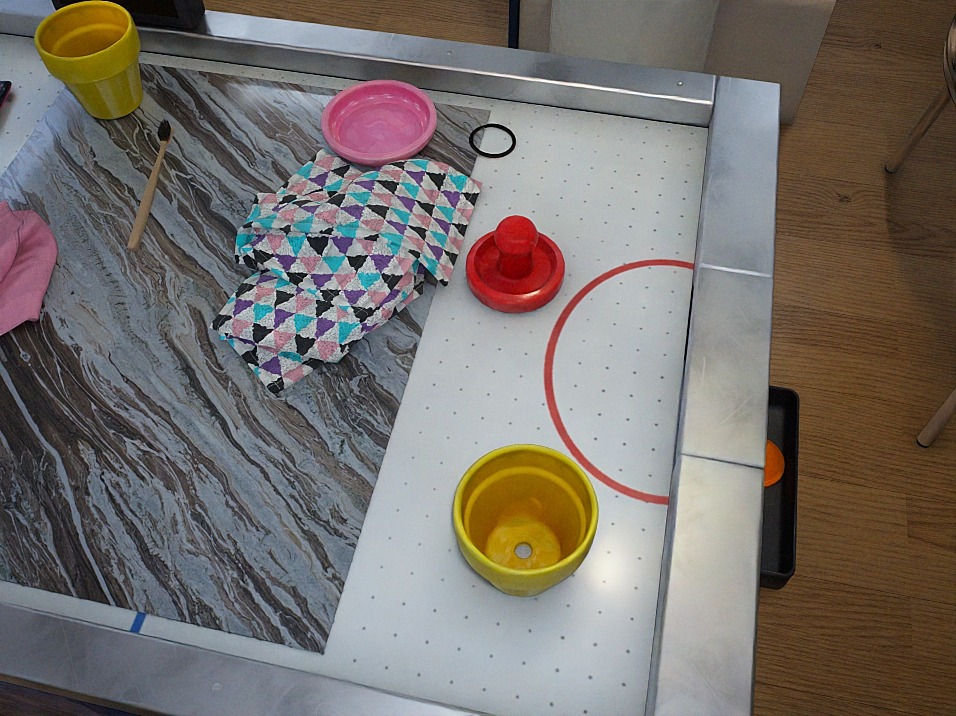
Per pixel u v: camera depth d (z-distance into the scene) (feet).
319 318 2.662
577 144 3.208
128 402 2.622
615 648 2.215
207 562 2.346
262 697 2.049
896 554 4.955
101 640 2.126
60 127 3.286
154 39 3.466
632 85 3.210
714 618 2.138
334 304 2.682
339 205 2.763
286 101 3.347
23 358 2.714
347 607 2.281
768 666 4.628
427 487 2.465
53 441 2.552
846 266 6.102
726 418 2.443
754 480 2.339
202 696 2.052
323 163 3.114
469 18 7.671
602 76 3.239
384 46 3.349
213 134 3.253
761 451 2.386
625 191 3.077
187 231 2.992
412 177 2.963
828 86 7.133
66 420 2.590
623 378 2.655
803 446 5.338
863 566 4.920
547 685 2.168
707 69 6.638
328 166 3.107
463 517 2.151
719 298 2.672
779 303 5.933
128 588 2.308
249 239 2.868
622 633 2.236
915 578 4.877
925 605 4.793
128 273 2.894
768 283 2.701
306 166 3.113
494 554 2.324
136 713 2.117
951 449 5.314
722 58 6.533
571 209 3.033
